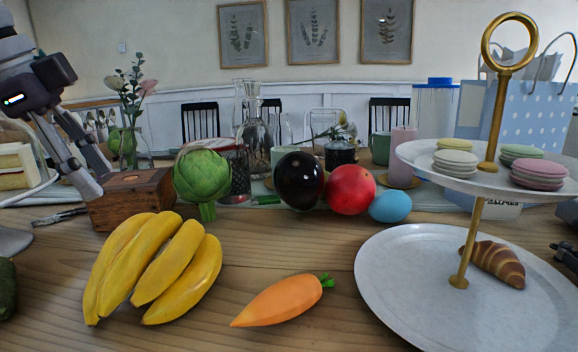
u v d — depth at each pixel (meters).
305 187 0.424
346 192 0.464
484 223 0.454
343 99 2.445
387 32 2.185
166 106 2.679
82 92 2.744
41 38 2.581
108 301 0.250
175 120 2.720
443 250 0.379
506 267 0.300
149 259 0.296
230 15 2.297
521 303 0.270
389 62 2.257
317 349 0.248
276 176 0.441
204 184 0.443
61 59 0.193
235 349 0.250
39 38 2.584
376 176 0.715
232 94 2.546
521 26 2.010
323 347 0.249
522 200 0.188
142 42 2.481
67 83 0.196
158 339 0.260
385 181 0.667
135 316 0.288
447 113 0.592
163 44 2.466
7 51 0.165
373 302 0.283
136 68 0.644
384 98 2.322
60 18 2.482
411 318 0.269
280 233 0.463
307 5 2.193
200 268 0.314
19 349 0.240
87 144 0.256
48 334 0.259
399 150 0.300
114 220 0.471
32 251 0.414
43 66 0.183
